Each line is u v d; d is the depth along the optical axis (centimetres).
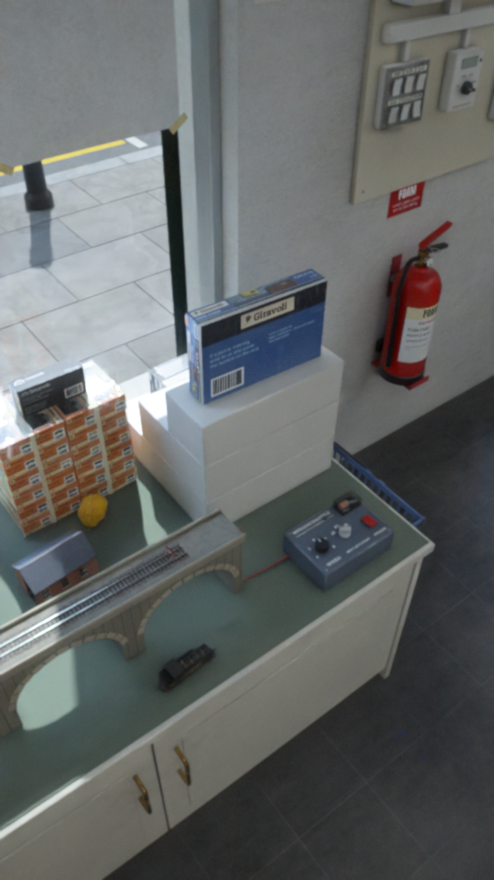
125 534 161.4
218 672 136.8
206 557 133.6
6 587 150.5
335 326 218.4
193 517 163.3
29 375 147.9
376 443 274.4
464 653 209.0
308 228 187.4
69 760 124.1
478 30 181.6
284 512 166.6
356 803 178.0
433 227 220.6
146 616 133.5
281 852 169.6
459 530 243.2
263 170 167.4
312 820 175.0
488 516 247.9
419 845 170.8
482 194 226.6
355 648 171.7
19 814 117.4
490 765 185.0
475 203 227.0
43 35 129.9
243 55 146.9
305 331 148.0
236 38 144.2
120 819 143.9
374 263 212.7
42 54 131.7
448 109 186.3
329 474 175.7
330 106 168.7
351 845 170.8
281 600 148.9
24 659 117.5
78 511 160.3
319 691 173.5
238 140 158.3
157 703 132.1
